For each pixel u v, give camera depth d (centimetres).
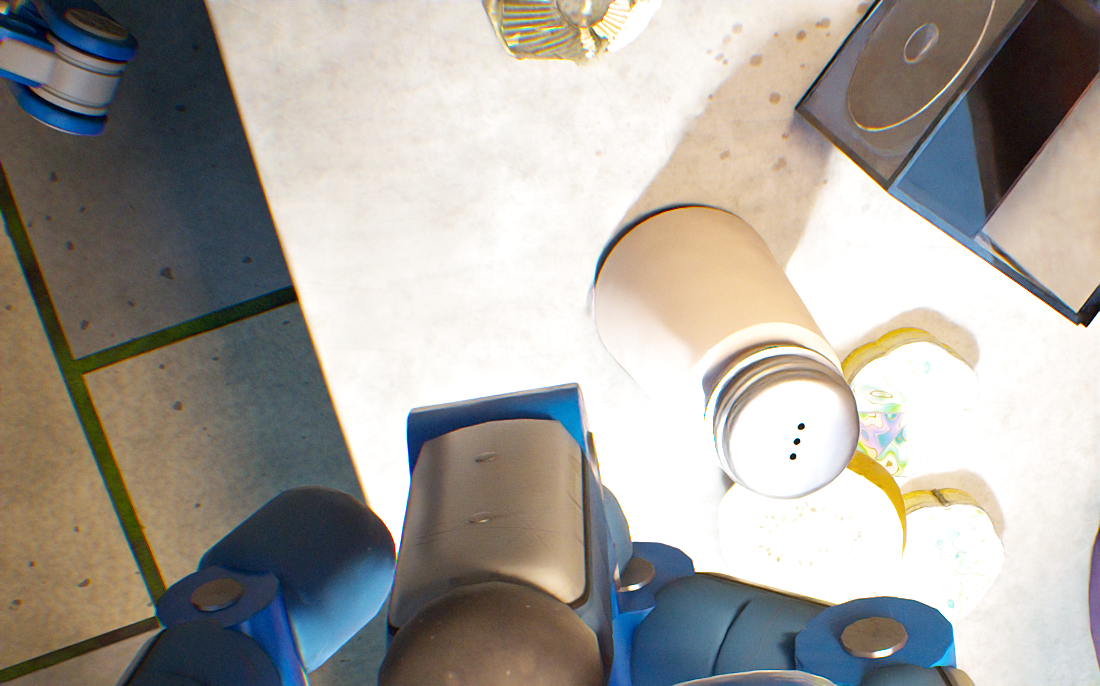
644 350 59.8
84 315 147.9
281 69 57.6
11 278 144.7
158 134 143.7
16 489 152.2
